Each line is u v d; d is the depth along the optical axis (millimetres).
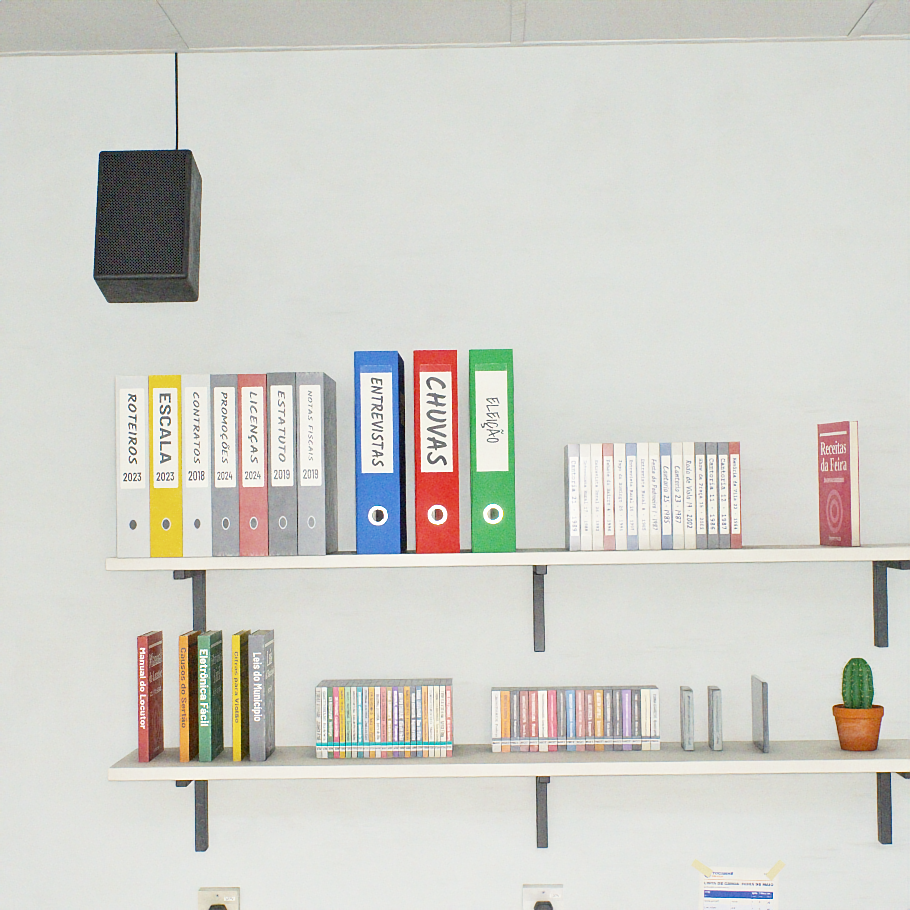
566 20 3301
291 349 3468
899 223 3450
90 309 3477
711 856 3427
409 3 3173
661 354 3453
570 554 3168
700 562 3163
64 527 3468
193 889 3445
